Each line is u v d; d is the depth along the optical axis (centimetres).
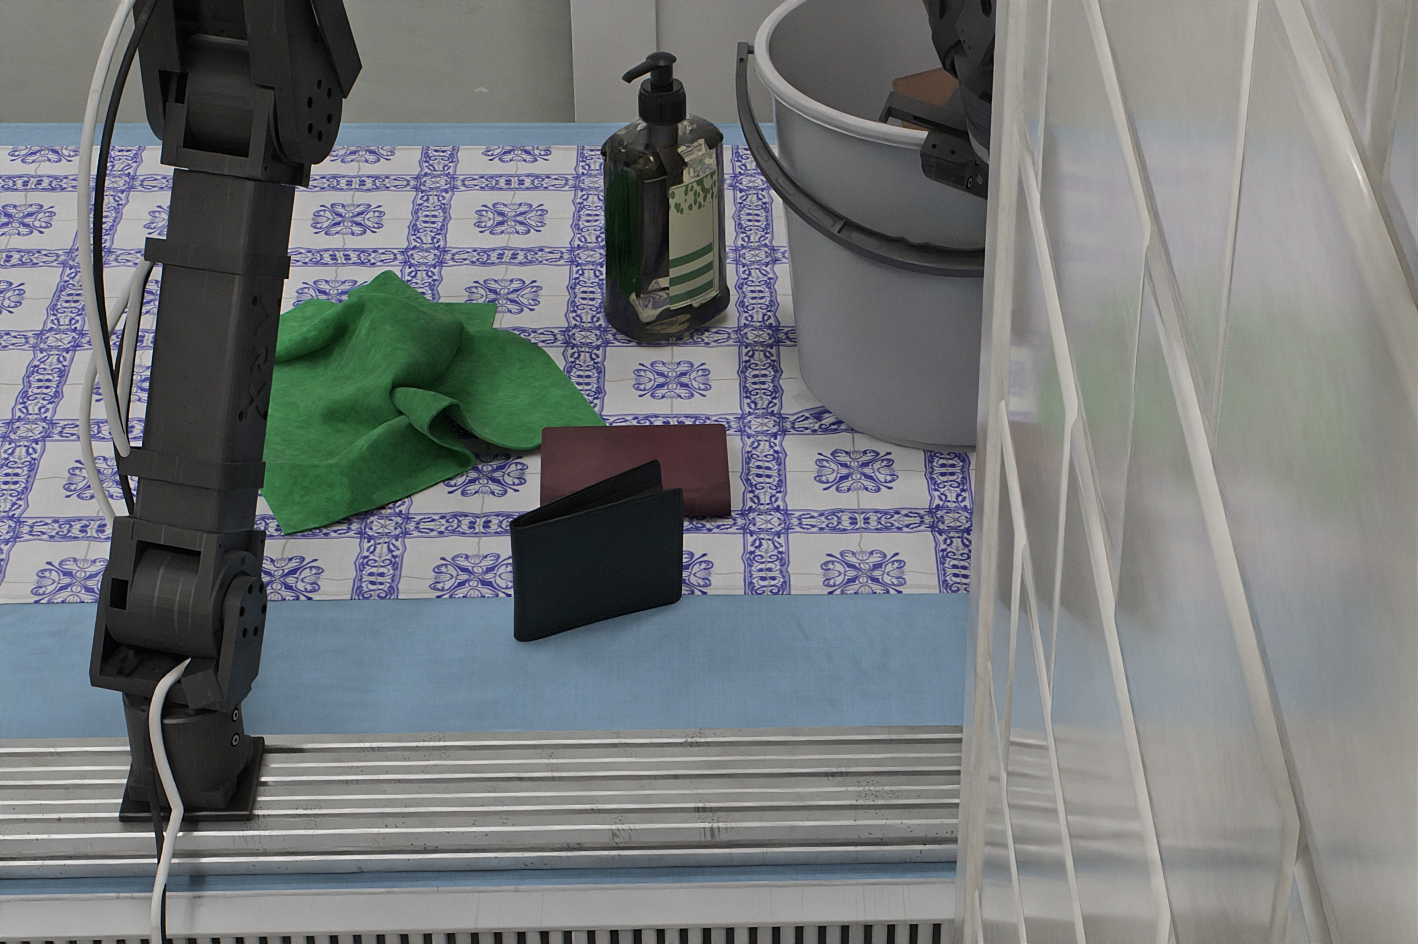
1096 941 53.7
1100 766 52.8
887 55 207.1
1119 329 50.4
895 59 207.5
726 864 164.6
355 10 279.3
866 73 206.9
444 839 162.2
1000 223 70.2
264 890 162.1
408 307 204.6
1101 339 52.8
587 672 179.2
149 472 156.4
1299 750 33.7
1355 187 30.8
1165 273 45.3
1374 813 29.7
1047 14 61.1
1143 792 47.8
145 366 206.8
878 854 164.9
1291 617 34.1
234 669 157.8
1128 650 48.5
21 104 283.1
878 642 182.7
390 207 227.2
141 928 159.6
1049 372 61.0
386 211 226.7
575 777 166.3
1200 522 41.1
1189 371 42.9
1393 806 28.9
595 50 247.9
